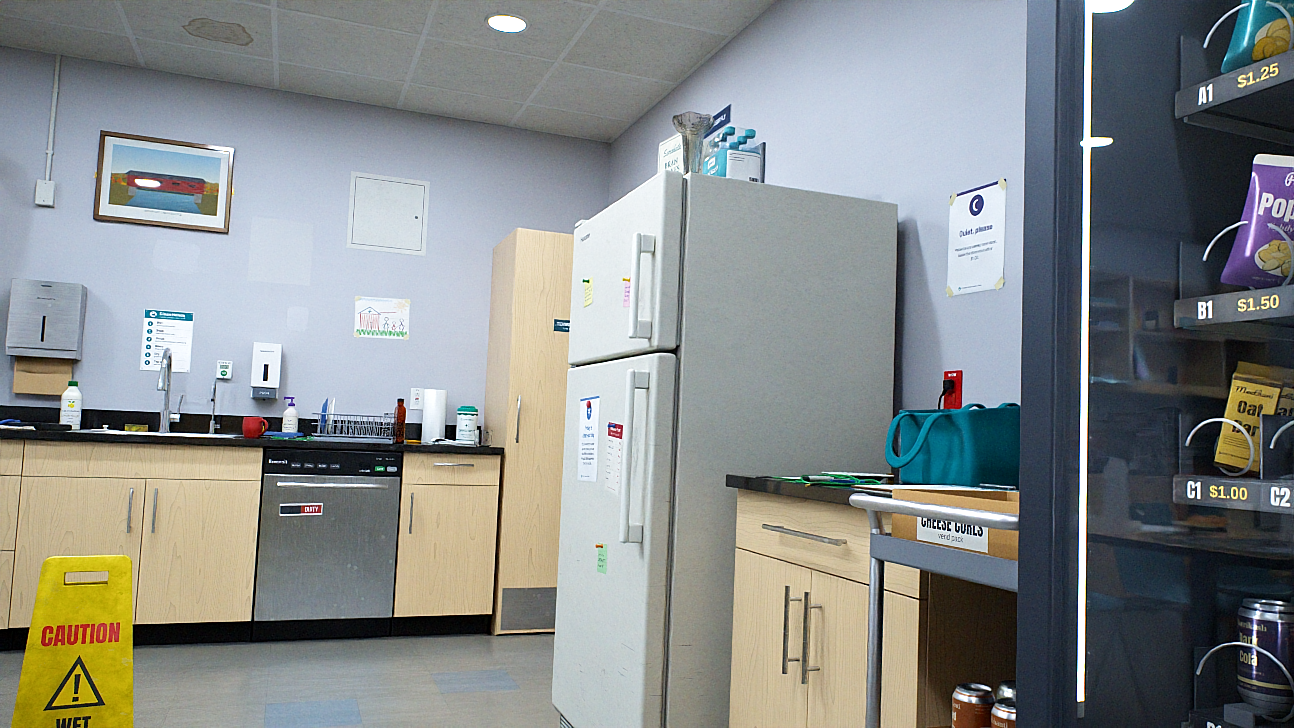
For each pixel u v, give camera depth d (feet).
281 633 13.877
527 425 15.131
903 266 9.014
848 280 8.629
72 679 7.887
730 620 8.037
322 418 14.804
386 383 16.272
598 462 9.165
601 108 16.114
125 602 8.240
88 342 14.675
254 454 13.617
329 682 11.779
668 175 8.026
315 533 13.843
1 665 11.915
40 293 14.134
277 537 13.654
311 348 15.857
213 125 15.473
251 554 13.539
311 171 15.993
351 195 16.202
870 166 9.651
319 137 16.066
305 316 15.845
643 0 12.039
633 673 7.910
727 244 8.198
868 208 8.746
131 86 15.063
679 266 8.042
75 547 12.754
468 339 16.822
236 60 14.651
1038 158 3.706
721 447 8.084
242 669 12.213
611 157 17.901
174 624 13.406
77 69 14.800
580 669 9.278
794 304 8.412
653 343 7.968
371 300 16.245
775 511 7.189
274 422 15.529
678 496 7.919
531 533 15.070
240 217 15.554
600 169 17.885
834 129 10.360
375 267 16.299
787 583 6.949
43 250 14.515
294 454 13.779
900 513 4.639
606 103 15.858
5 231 14.346
